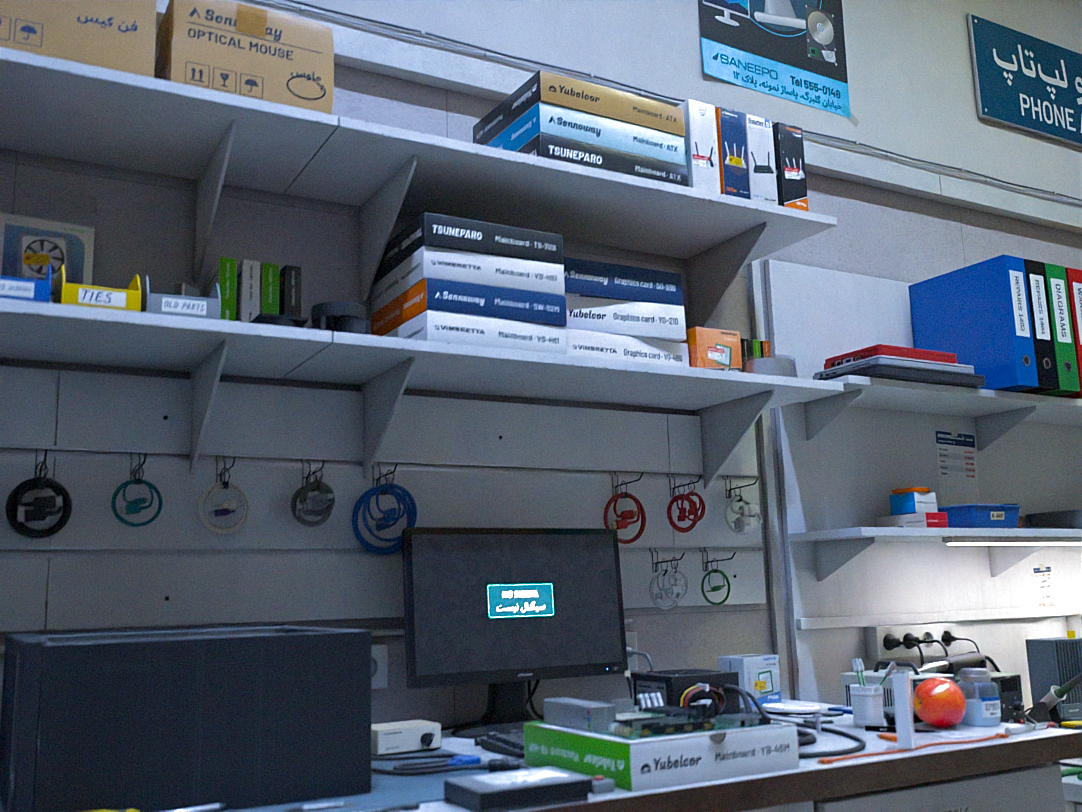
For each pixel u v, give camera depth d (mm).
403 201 2010
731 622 2295
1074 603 2852
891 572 2534
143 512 1722
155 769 1174
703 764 1318
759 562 2338
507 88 2199
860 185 2746
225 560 1773
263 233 1925
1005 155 3086
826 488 2477
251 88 1659
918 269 2802
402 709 1898
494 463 2055
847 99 2784
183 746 1192
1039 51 3237
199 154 1774
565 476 2129
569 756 1384
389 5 2144
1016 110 3124
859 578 2479
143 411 1749
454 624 1801
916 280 2790
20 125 1649
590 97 1978
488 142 2092
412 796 1264
